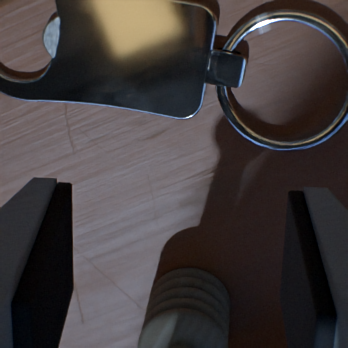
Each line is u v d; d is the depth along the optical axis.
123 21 0.207
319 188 0.118
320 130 0.216
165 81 0.210
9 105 0.221
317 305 0.090
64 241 0.113
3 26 0.215
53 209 0.110
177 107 0.212
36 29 0.214
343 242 0.101
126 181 0.224
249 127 0.214
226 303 0.224
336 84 0.212
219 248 0.228
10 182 0.227
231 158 0.220
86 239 0.230
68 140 0.222
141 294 0.233
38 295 0.094
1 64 0.218
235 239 0.227
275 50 0.211
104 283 0.233
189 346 0.206
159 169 0.222
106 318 0.236
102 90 0.213
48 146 0.223
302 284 0.100
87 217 0.228
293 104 0.215
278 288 0.230
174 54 0.208
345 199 0.221
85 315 0.237
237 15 0.209
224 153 0.220
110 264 0.232
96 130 0.221
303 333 0.098
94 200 0.226
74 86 0.214
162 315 0.207
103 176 0.224
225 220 0.225
